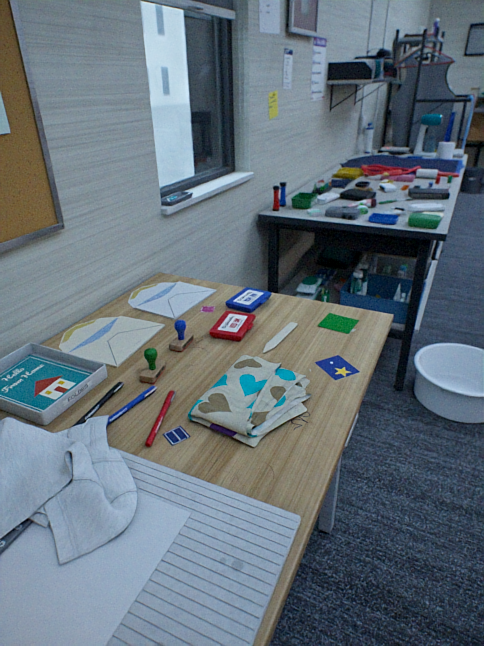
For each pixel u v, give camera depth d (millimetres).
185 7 1309
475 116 5454
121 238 1193
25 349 937
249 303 1120
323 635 1165
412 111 3311
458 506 1503
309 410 782
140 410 790
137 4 1086
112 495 598
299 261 2659
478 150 5580
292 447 705
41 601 494
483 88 5492
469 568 1316
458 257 3537
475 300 2861
